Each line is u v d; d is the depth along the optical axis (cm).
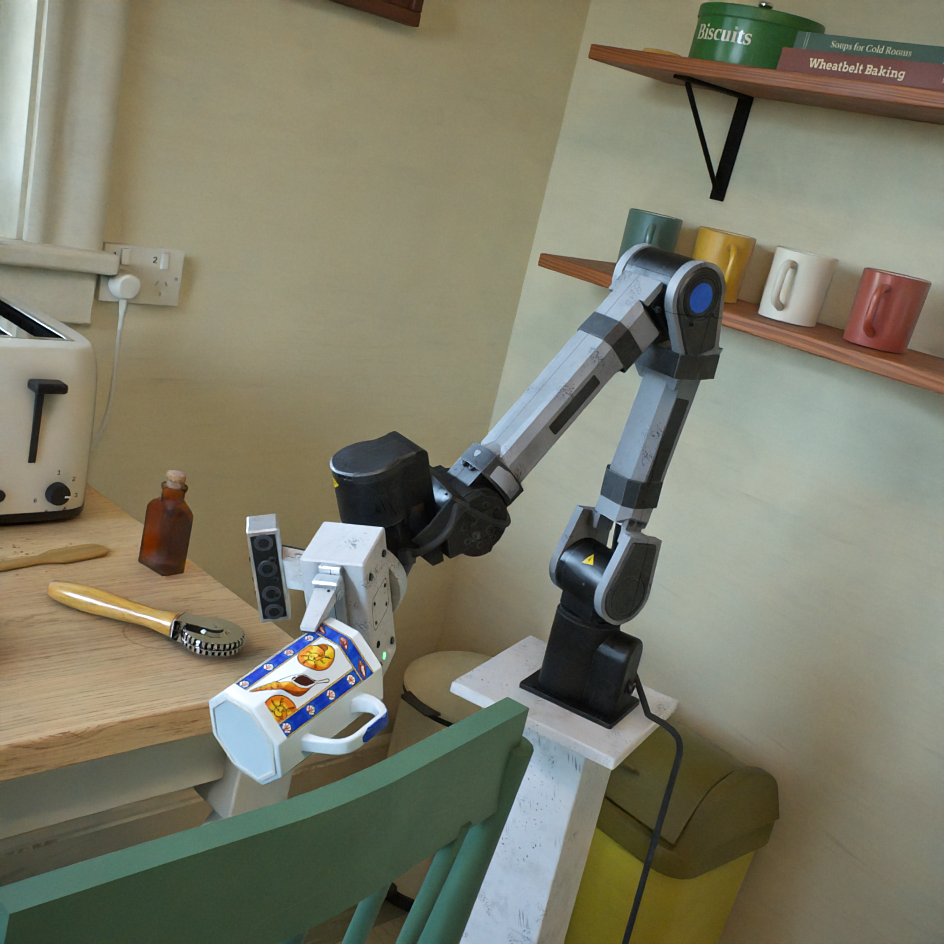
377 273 188.7
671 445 110.7
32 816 96.4
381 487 93.3
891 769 167.7
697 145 185.8
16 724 90.6
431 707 190.0
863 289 152.7
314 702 79.9
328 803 64.5
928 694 163.5
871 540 168.0
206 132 160.6
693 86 183.5
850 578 170.5
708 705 188.1
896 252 164.2
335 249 181.5
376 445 96.5
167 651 106.3
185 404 173.1
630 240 177.5
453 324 204.1
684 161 187.6
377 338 193.5
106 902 55.4
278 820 62.0
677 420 109.9
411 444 95.9
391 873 71.6
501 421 103.4
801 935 178.8
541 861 117.1
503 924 120.2
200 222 164.5
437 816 74.2
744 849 168.3
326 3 166.2
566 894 123.1
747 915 185.1
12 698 93.9
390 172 183.6
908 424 163.8
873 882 170.5
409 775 69.2
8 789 94.0
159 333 166.2
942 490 160.9
